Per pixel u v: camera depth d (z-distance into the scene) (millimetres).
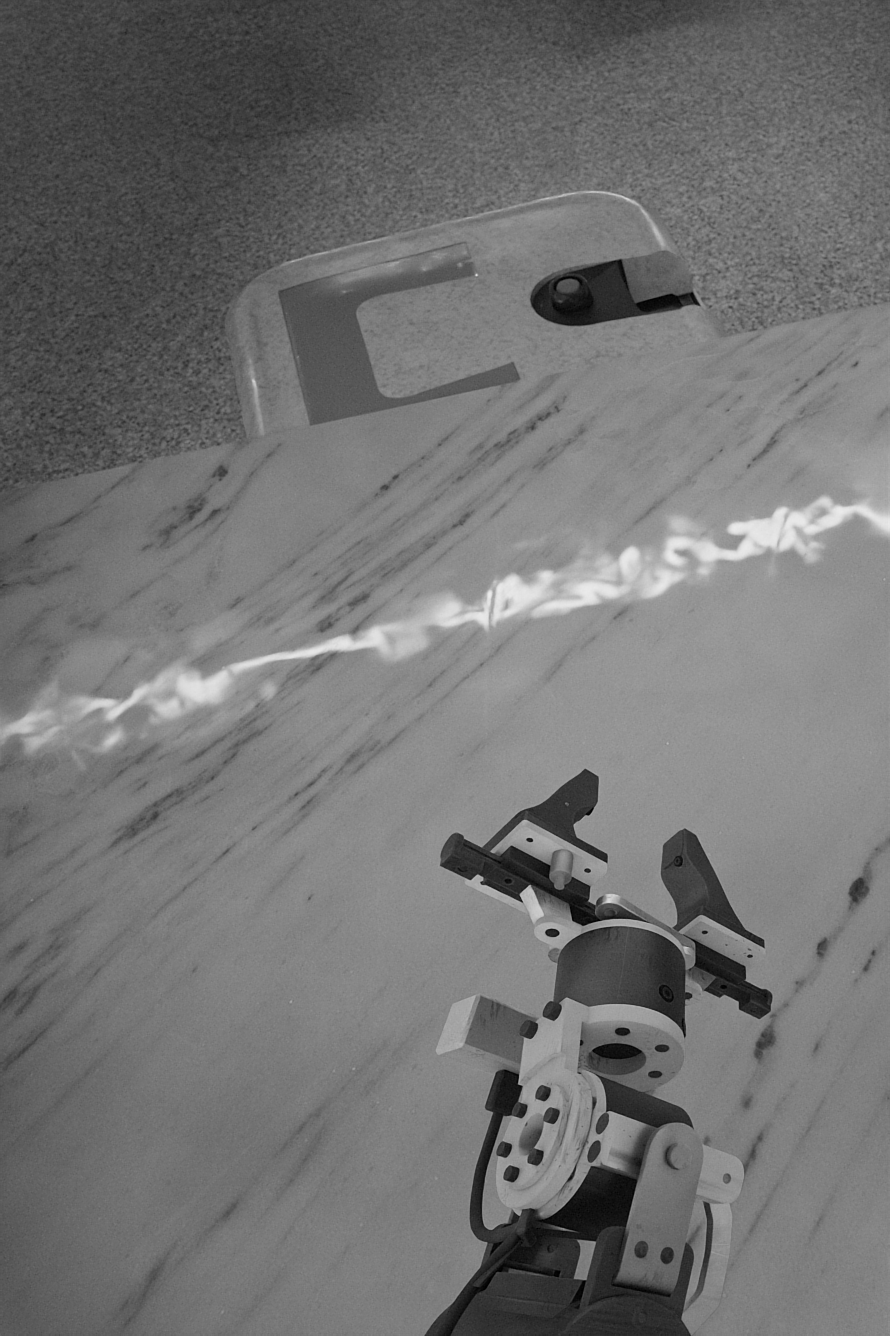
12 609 780
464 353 1188
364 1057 612
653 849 676
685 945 462
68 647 762
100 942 649
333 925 653
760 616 769
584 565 795
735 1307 545
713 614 771
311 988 633
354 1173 580
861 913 653
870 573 789
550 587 785
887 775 702
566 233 1305
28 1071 610
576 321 1225
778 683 740
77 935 651
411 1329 542
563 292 1220
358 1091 602
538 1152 355
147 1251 561
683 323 1228
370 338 1205
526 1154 371
